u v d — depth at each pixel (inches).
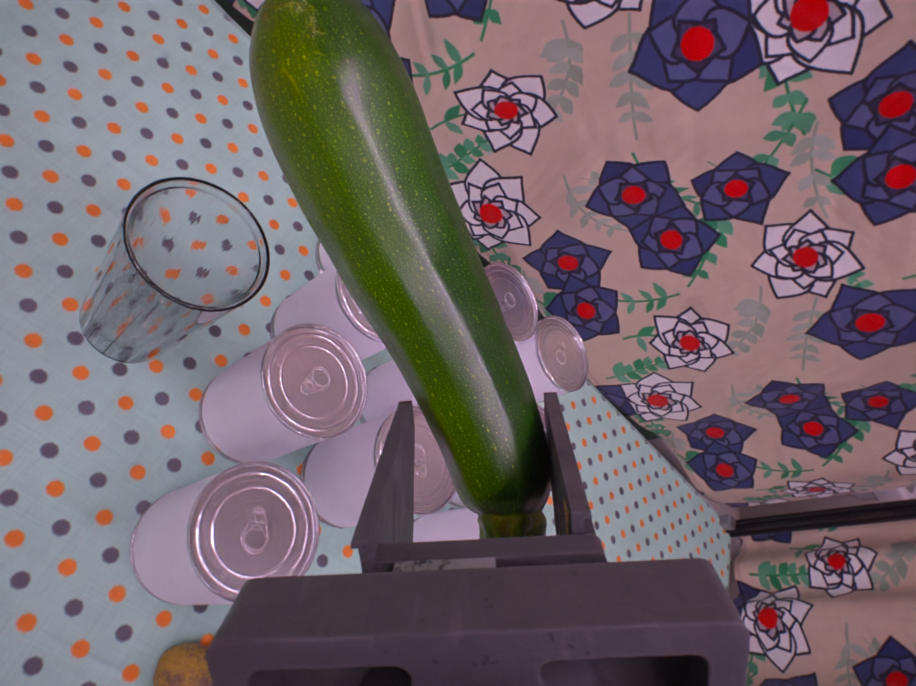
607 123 23.16
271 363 15.86
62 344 16.48
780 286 25.81
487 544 5.54
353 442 18.29
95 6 20.12
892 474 31.59
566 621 4.38
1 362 15.40
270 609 4.74
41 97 18.05
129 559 16.02
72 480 15.69
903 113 20.18
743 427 33.63
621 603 4.51
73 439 15.98
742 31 19.58
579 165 24.71
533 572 4.92
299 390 16.19
